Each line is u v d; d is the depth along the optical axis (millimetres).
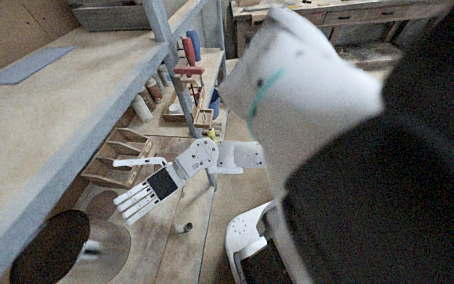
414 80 51
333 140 87
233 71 242
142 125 924
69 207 642
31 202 201
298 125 107
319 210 89
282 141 116
